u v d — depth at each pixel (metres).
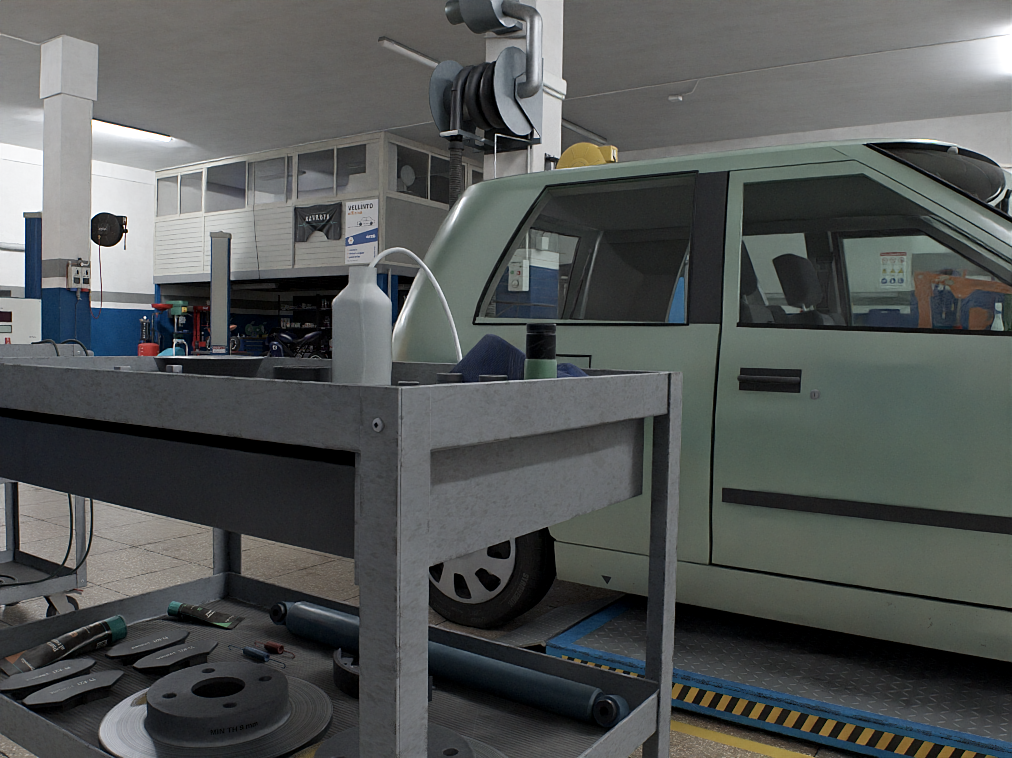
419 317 2.668
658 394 0.848
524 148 5.468
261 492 0.632
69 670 0.958
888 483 1.866
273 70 9.840
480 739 0.854
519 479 0.691
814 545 1.969
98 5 7.819
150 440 0.710
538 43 5.056
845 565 1.935
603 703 0.873
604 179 2.429
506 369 0.793
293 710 0.888
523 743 0.847
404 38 8.747
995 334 1.766
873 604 1.906
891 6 7.538
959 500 1.785
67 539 3.545
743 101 10.773
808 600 1.992
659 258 3.649
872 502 1.887
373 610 0.526
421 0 7.736
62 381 0.732
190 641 1.109
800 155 2.130
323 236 13.510
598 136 12.721
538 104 5.337
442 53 9.203
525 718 0.905
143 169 15.780
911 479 1.838
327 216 13.400
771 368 2.020
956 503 1.789
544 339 0.719
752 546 2.057
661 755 0.893
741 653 2.107
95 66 8.907
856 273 11.868
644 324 2.226
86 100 8.877
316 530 0.600
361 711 0.535
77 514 2.435
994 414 1.749
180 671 0.909
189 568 3.161
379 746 0.527
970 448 1.771
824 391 1.949
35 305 2.450
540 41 5.067
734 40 8.588
